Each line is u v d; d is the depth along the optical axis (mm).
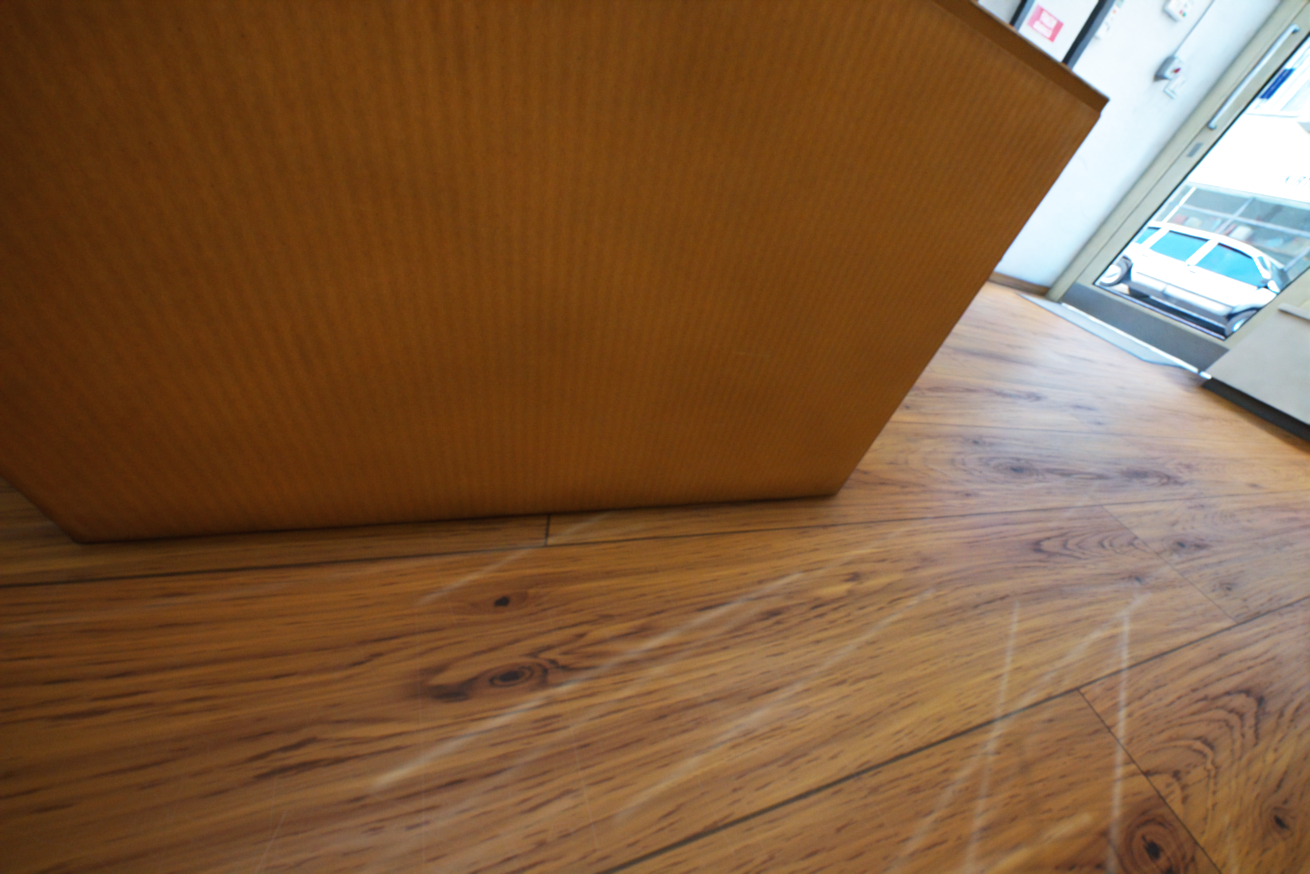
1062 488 669
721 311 269
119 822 174
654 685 273
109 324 179
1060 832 276
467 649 258
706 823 228
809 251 260
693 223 227
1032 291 2766
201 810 182
